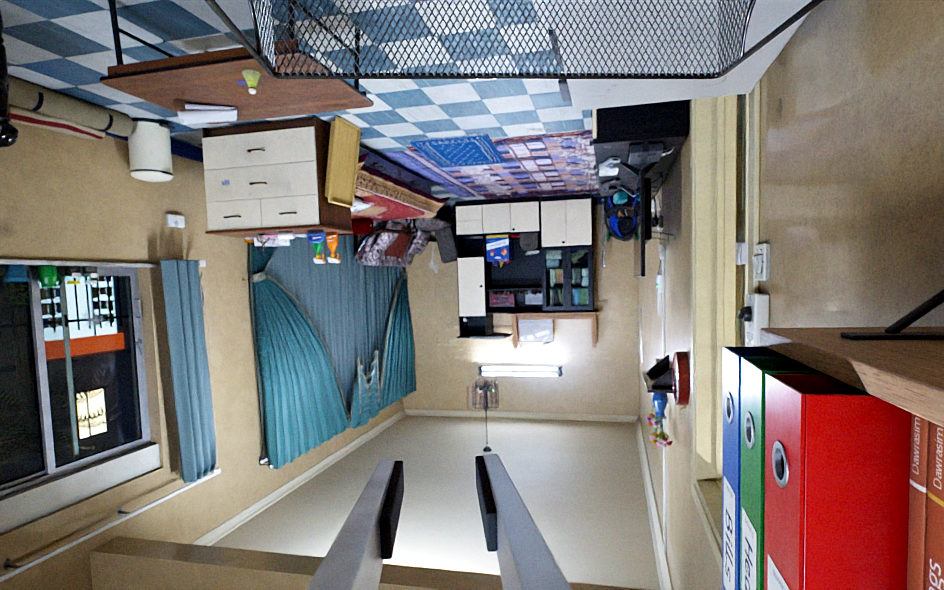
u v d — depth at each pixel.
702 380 2.291
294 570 3.043
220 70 1.973
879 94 0.710
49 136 3.131
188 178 4.157
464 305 7.519
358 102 2.361
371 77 0.359
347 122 3.657
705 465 2.315
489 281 7.716
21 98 2.792
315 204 3.569
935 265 0.592
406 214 5.549
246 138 3.649
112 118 3.274
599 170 3.071
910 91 0.637
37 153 3.064
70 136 3.253
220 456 4.458
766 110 1.224
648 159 2.623
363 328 6.905
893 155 0.677
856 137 0.778
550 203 7.183
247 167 3.664
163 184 3.924
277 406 4.852
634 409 7.562
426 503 4.924
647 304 5.495
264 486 5.013
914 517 0.290
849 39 0.797
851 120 0.793
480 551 4.019
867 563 0.315
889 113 0.685
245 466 4.758
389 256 7.094
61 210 3.194
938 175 0.584
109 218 3.499
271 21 0.347
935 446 0.271
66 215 3.223
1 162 2.883
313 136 3.535
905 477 0.307
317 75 0.356
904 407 0.271
